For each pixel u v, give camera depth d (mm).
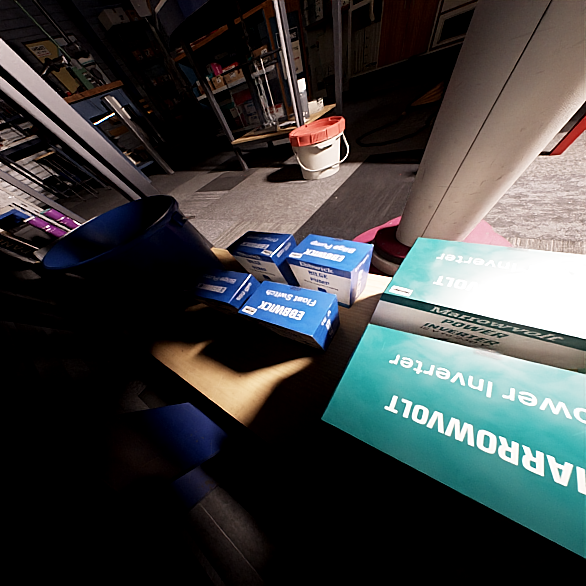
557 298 157
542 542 177
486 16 189
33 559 124
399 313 231
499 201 675
